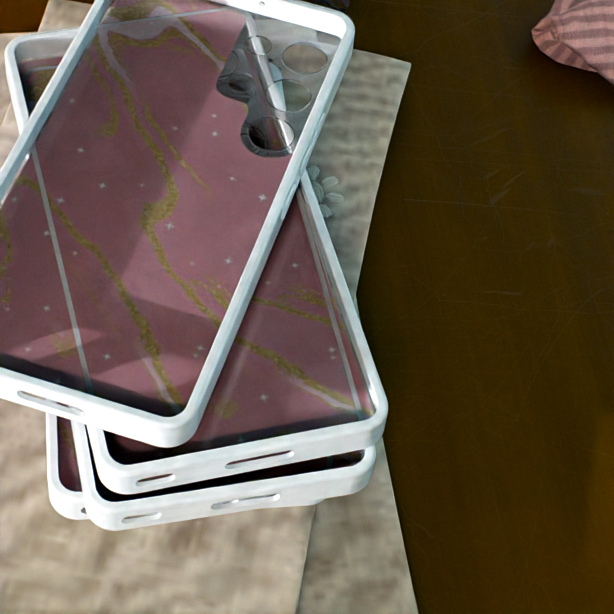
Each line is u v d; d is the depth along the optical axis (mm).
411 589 483
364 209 550
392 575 485
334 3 635
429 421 528
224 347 463
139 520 461
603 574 500
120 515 455
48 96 510
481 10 638
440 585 495
